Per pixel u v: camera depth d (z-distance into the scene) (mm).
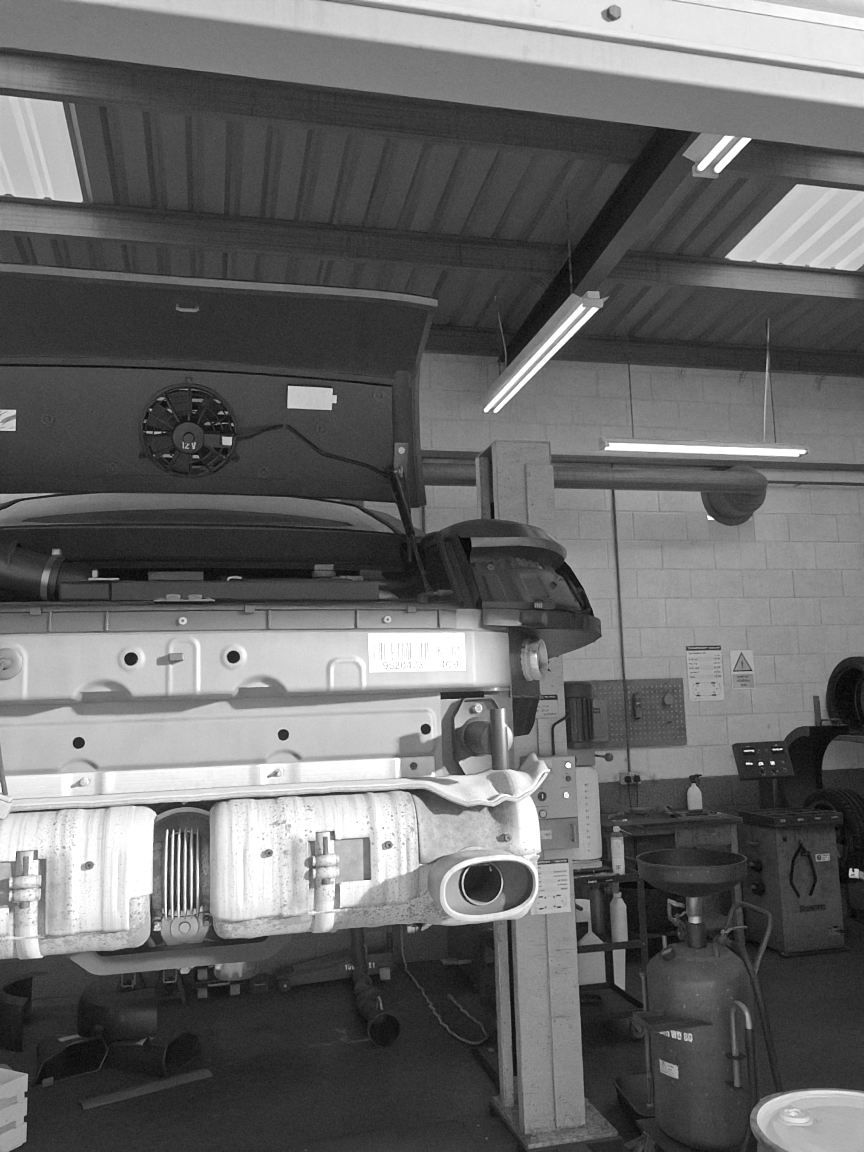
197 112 4346
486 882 1477
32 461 1907
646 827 6266
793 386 7752
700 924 3512
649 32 744
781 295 6366
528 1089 3691
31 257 5817
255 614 1465
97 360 1859
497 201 5431
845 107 763
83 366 1878
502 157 5092
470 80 714
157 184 5173
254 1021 5306
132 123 4641
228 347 1884
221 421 1979
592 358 7214
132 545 1907
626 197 5086
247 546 1961
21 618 1391
